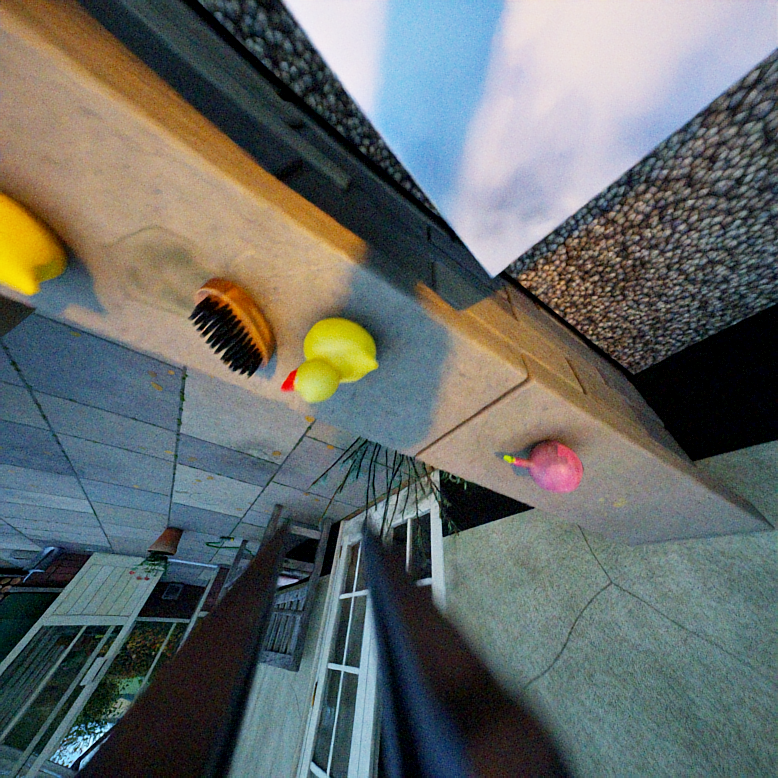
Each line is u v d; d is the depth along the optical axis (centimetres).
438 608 7.7
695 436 72.7
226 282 25.4
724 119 50.4
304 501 220.2
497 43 13.6
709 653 59.2
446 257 53.6
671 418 78.1
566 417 37.9
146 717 5.2
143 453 177.6
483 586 104.0
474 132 15.6
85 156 20.9
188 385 126.0
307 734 166.2
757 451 64.2
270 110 43.2
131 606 384.6
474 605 104.0
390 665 8.1
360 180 50.3
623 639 68.9
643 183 56.2
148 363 117.4
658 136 15.5
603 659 70.4
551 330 67.6
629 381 91.1
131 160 20.7
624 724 64.7
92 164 21.2
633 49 13.6
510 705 5.6
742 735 54.4
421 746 7.3
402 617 7.3
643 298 72.6
